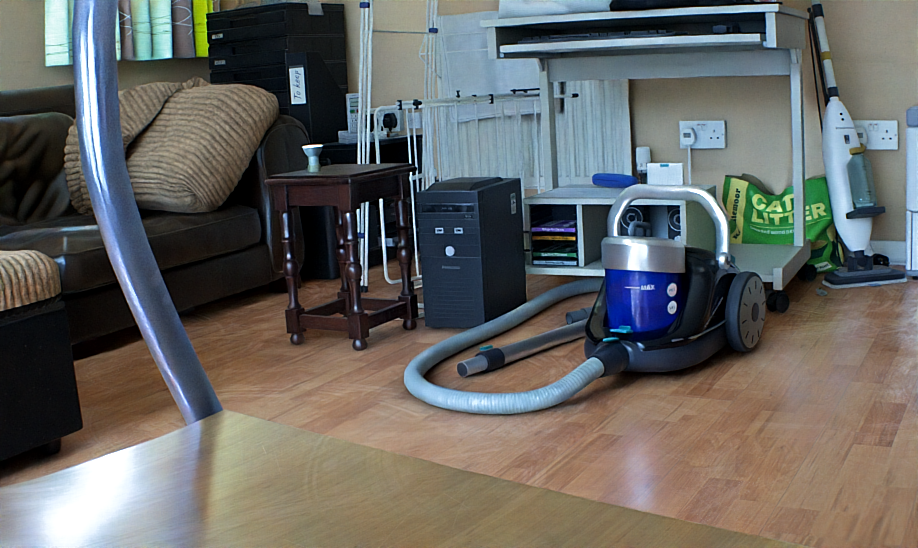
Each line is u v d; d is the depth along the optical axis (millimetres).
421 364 2253
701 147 3398
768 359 2242
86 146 499
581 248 2867
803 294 2841
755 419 1869
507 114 3625
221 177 2958
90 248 2560
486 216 2628
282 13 3624
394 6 3865
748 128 3345
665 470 1664
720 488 1573
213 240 2929
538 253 2923
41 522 421
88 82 491
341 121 3748
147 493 457
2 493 456
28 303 1773
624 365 2096
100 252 2574
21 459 1859
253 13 3700
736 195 3174
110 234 514
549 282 3208
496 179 2743
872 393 1959
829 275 2948
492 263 2672
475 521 410
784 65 2820
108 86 496
